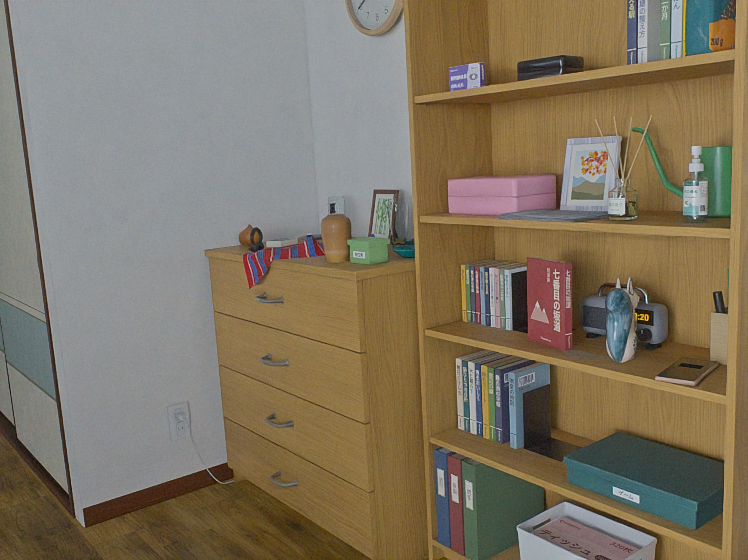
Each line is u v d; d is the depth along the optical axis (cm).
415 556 196.6
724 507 128.2
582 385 182.0
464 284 189.4
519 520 189.8
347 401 186.1
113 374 226.8
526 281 180.2
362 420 182.1
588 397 181.1
